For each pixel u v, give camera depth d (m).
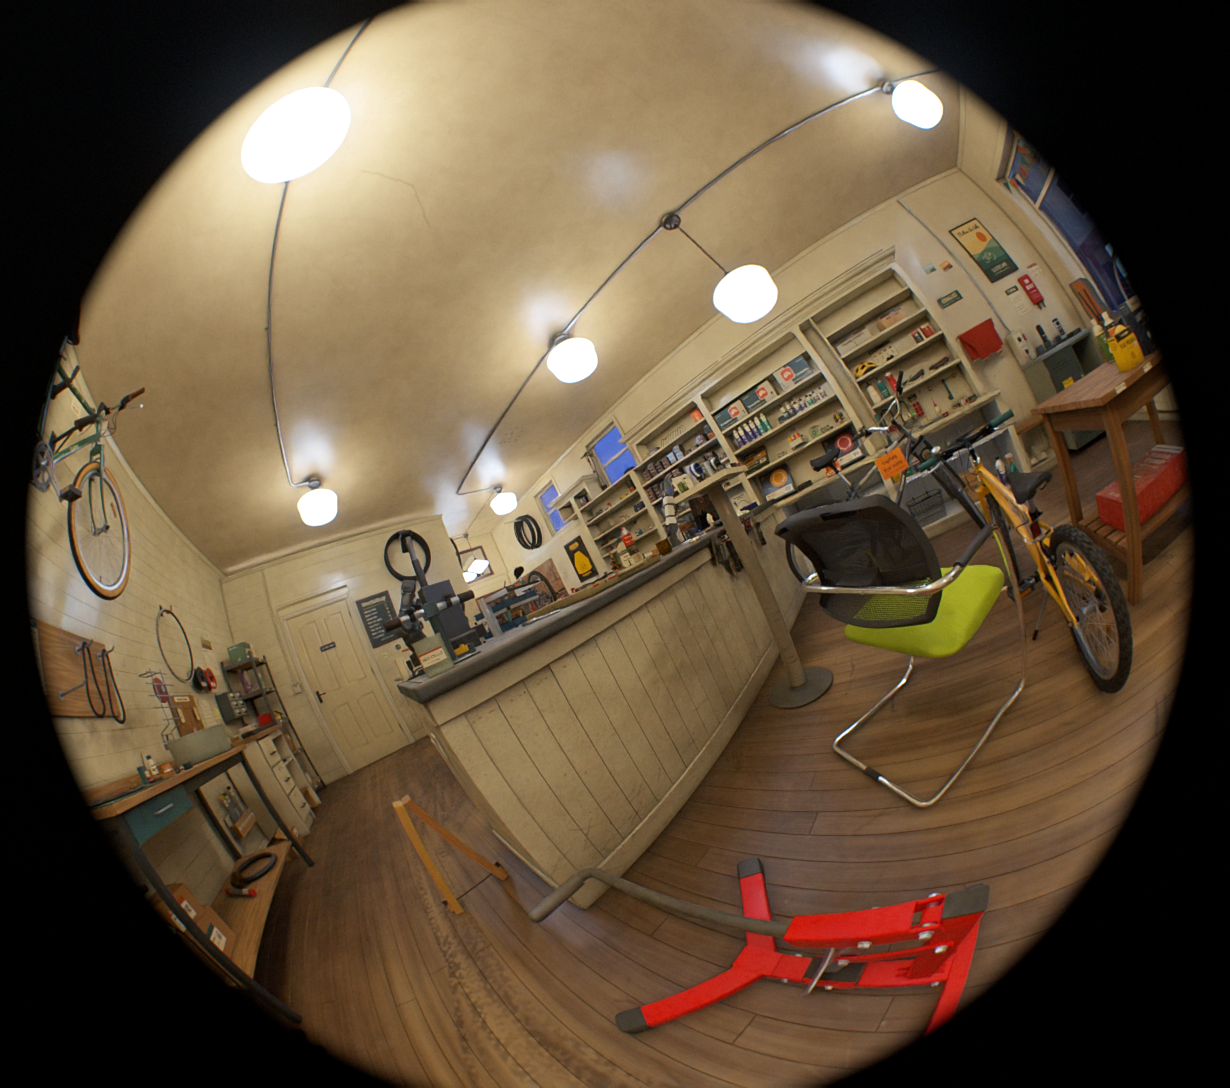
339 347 1.400
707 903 0.505
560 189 1.108
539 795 0.730
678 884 0.614
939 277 1.296
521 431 3.820
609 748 0.923
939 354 1.644
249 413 1.243
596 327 2.562
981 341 1.227
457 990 0.247
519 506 6.334
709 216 1.566
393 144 0.442
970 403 1.379
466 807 1.455
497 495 5.005
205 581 1.746
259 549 2.538
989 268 0.820
